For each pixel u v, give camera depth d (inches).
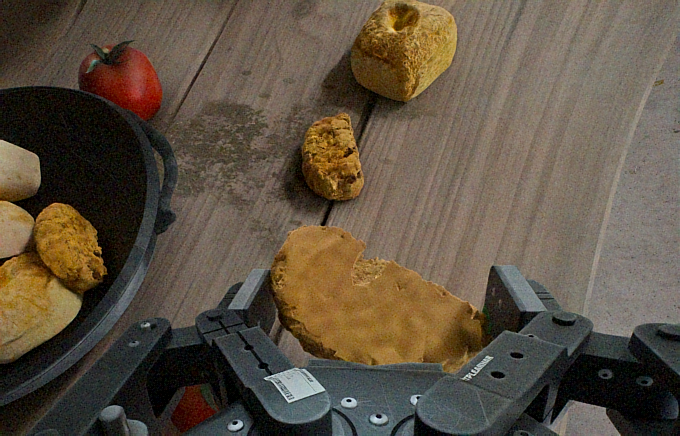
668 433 4.21
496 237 11.72
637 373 4.22
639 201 43.59
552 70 13.38
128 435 3.93
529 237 11.52
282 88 15.64
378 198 12.99
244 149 14.84
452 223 12.15
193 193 14.57
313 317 6.00
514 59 13.85
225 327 4.97
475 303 11.15
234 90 16.13
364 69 14.04
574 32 13.69
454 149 13.07
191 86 17.04
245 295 5.80
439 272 11.67
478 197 12.29
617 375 4.31
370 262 6.49
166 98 16.71
